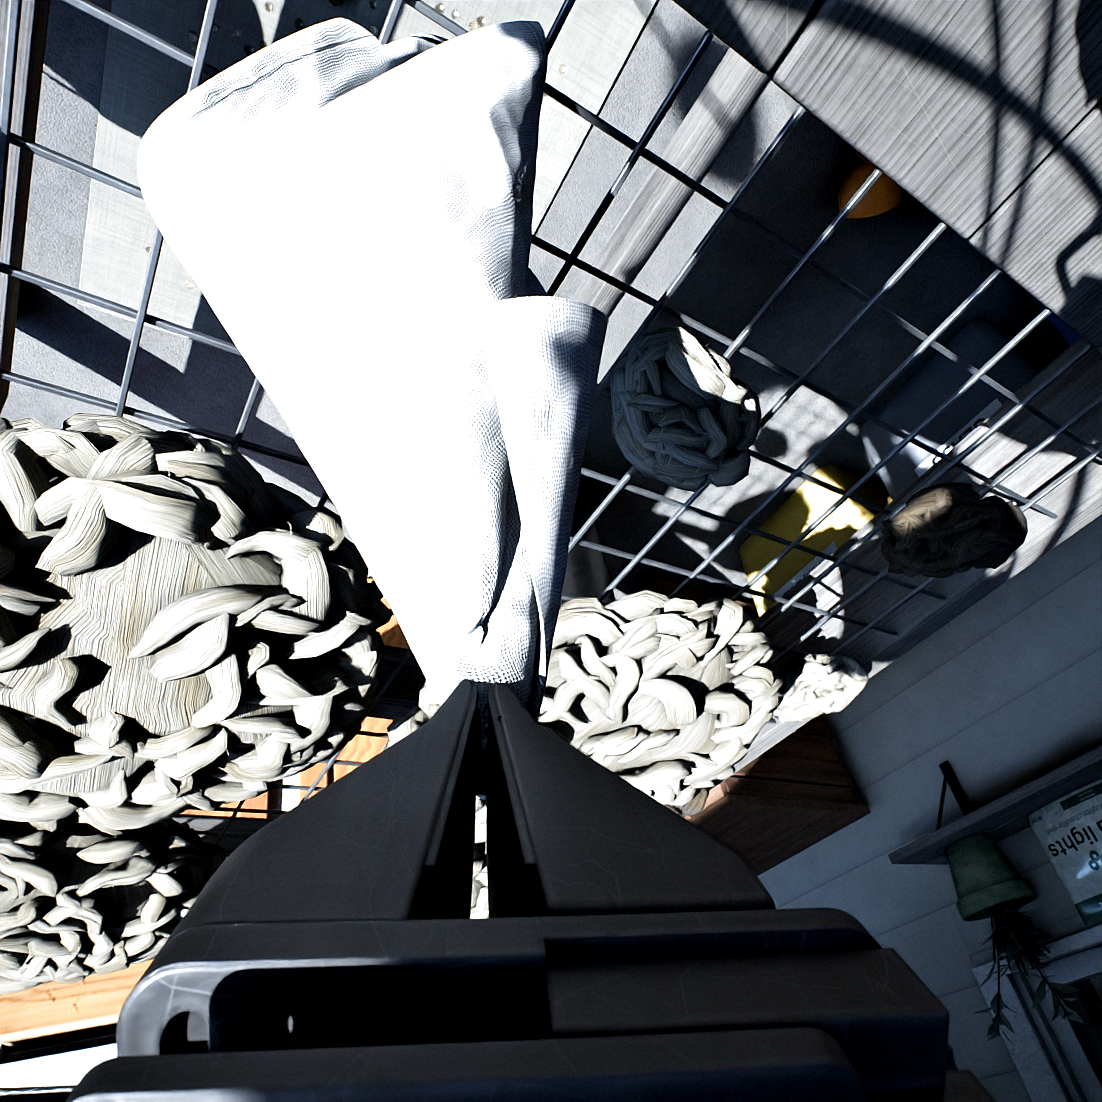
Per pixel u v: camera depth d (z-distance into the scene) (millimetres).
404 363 170
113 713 334
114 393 1284
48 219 1059
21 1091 50
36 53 752
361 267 186
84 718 337
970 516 467
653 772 508
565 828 77
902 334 1528
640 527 1830
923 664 1841
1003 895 1418
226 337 1243
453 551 150
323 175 205
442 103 211
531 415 147
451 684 135
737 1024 51
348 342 179
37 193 1031
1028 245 358
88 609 308
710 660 467
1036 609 1642
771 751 1739
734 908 64
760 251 1321
